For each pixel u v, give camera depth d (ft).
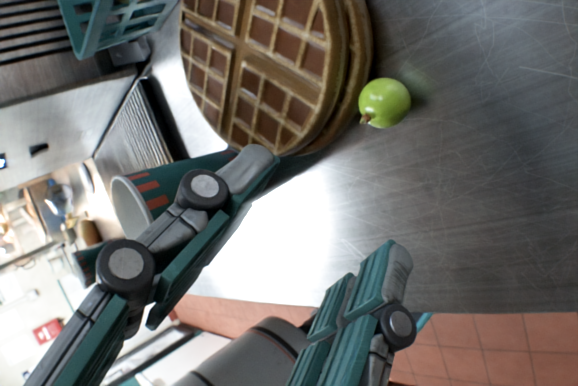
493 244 0.673
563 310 0.594
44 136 1.574
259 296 1.467
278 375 2.575
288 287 1.284
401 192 0.802
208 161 1.109
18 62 1.132
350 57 0.704
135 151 1.750
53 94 1.218
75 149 2.057
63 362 0.207
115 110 1.754
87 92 1.362
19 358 9.614
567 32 0.446
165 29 1.262
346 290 0.458
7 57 1.108
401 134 0.749
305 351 0.429
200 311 11.061
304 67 0.719
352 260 0.998
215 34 0.890
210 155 1.149
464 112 0.629
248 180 0.374
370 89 0.641
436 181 0.727
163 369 9.386
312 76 0.709
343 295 0.452
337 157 0.904
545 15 0.461
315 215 1.042
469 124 0.630
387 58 0.704
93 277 3.177
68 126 1.622
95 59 1.324
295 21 0.689
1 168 1.634
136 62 1.530
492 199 0.646
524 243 0.622
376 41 0.706
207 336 10.653
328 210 0.996
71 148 1.995
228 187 0.360
